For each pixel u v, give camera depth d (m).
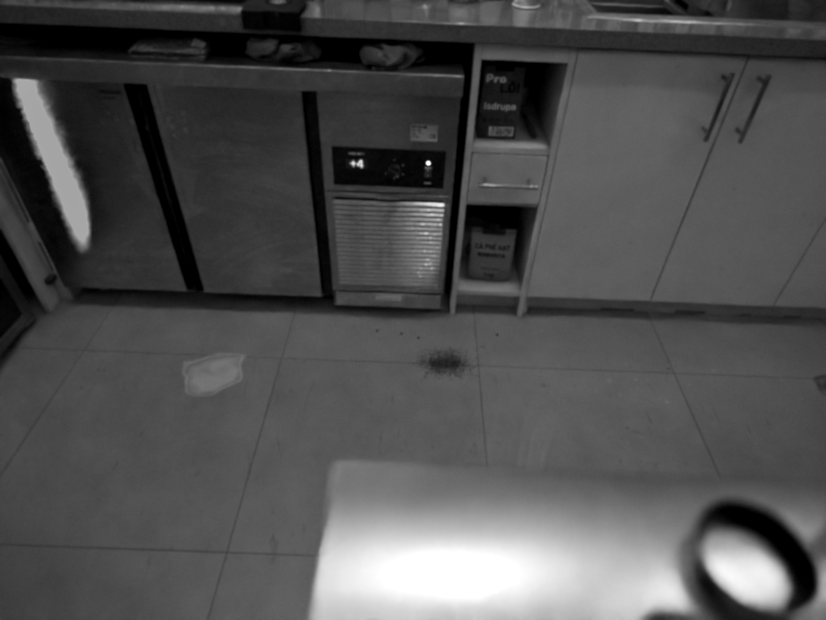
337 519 0.375
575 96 1.383
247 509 1.315
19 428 1.465
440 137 1.423
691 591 0.347
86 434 1.458
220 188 1.532
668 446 1.494
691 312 1.910
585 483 0.402
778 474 1.439
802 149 1.461
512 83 1.414
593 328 1.840
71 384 1.583
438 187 1.514
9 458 1.396
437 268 1.707
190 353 1.691
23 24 1.356
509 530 0.373
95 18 1.269
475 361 1.707
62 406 1.524
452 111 1.378
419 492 0.392
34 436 1.448
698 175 1.516
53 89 1.362
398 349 1.735
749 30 1.305
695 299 1.803
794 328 1.875
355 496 0.388
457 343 1.764
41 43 1.363
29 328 1.748
